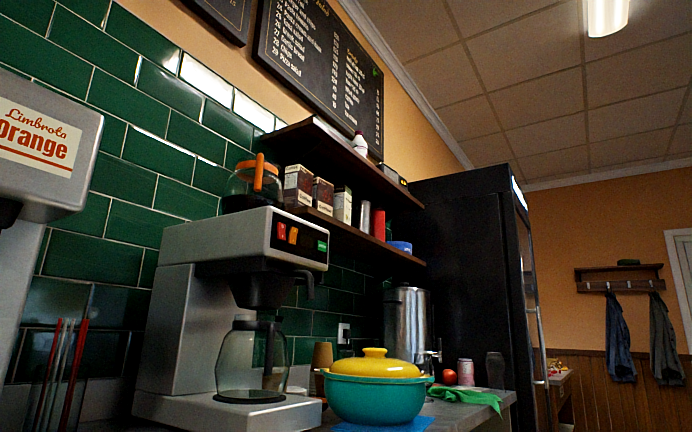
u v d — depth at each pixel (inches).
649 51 89.97
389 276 72.90
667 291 134.36
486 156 144.39
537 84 103.14
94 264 32.87
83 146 21.20
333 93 68.00
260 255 28.22
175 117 41.55
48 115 19.96
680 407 125.09
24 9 30.93
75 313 31.21
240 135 49.40
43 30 31.89
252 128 51.56
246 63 52.29
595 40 84.58
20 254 22.35
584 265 150.43
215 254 30.83
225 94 48.13
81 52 34.20
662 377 126.64
